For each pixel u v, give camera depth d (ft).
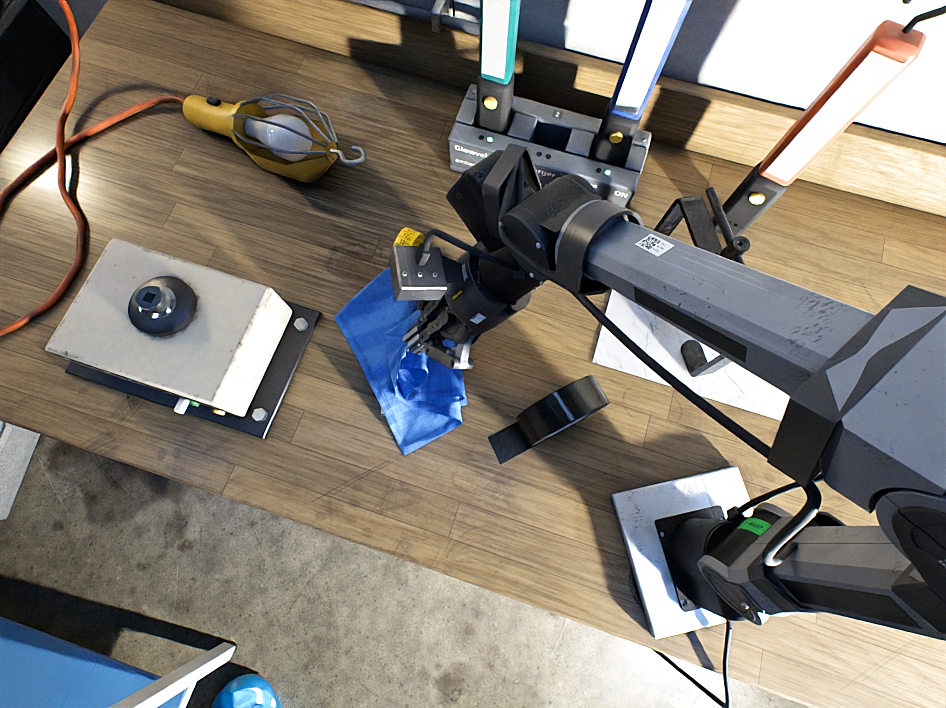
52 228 2.214
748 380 2.048
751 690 4.397
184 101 2.256
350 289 2.148
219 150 2.335
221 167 2.310
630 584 1.834
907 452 0.591
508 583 1.831
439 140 2.364
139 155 2.323
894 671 1.768
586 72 2.144
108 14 2.548
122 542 4.684
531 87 2.308
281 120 2.075
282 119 2.077
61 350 1.778
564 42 2.129
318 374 2.043
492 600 4.571
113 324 1.807
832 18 1.739
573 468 1.947
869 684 1.756
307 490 1.915
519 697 4.363
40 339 2.073
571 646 4.475
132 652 4.436
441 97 2.432
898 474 0.602
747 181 1.926
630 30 1.993
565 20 2.038
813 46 1.840
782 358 0.735
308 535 4.712
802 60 1.897
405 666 4.420
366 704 4.338
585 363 2.066
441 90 2.443
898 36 1.331
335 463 1.944
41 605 4.535
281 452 1.954
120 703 3.098
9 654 3.764
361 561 4.653
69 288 2.137
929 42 1.720
